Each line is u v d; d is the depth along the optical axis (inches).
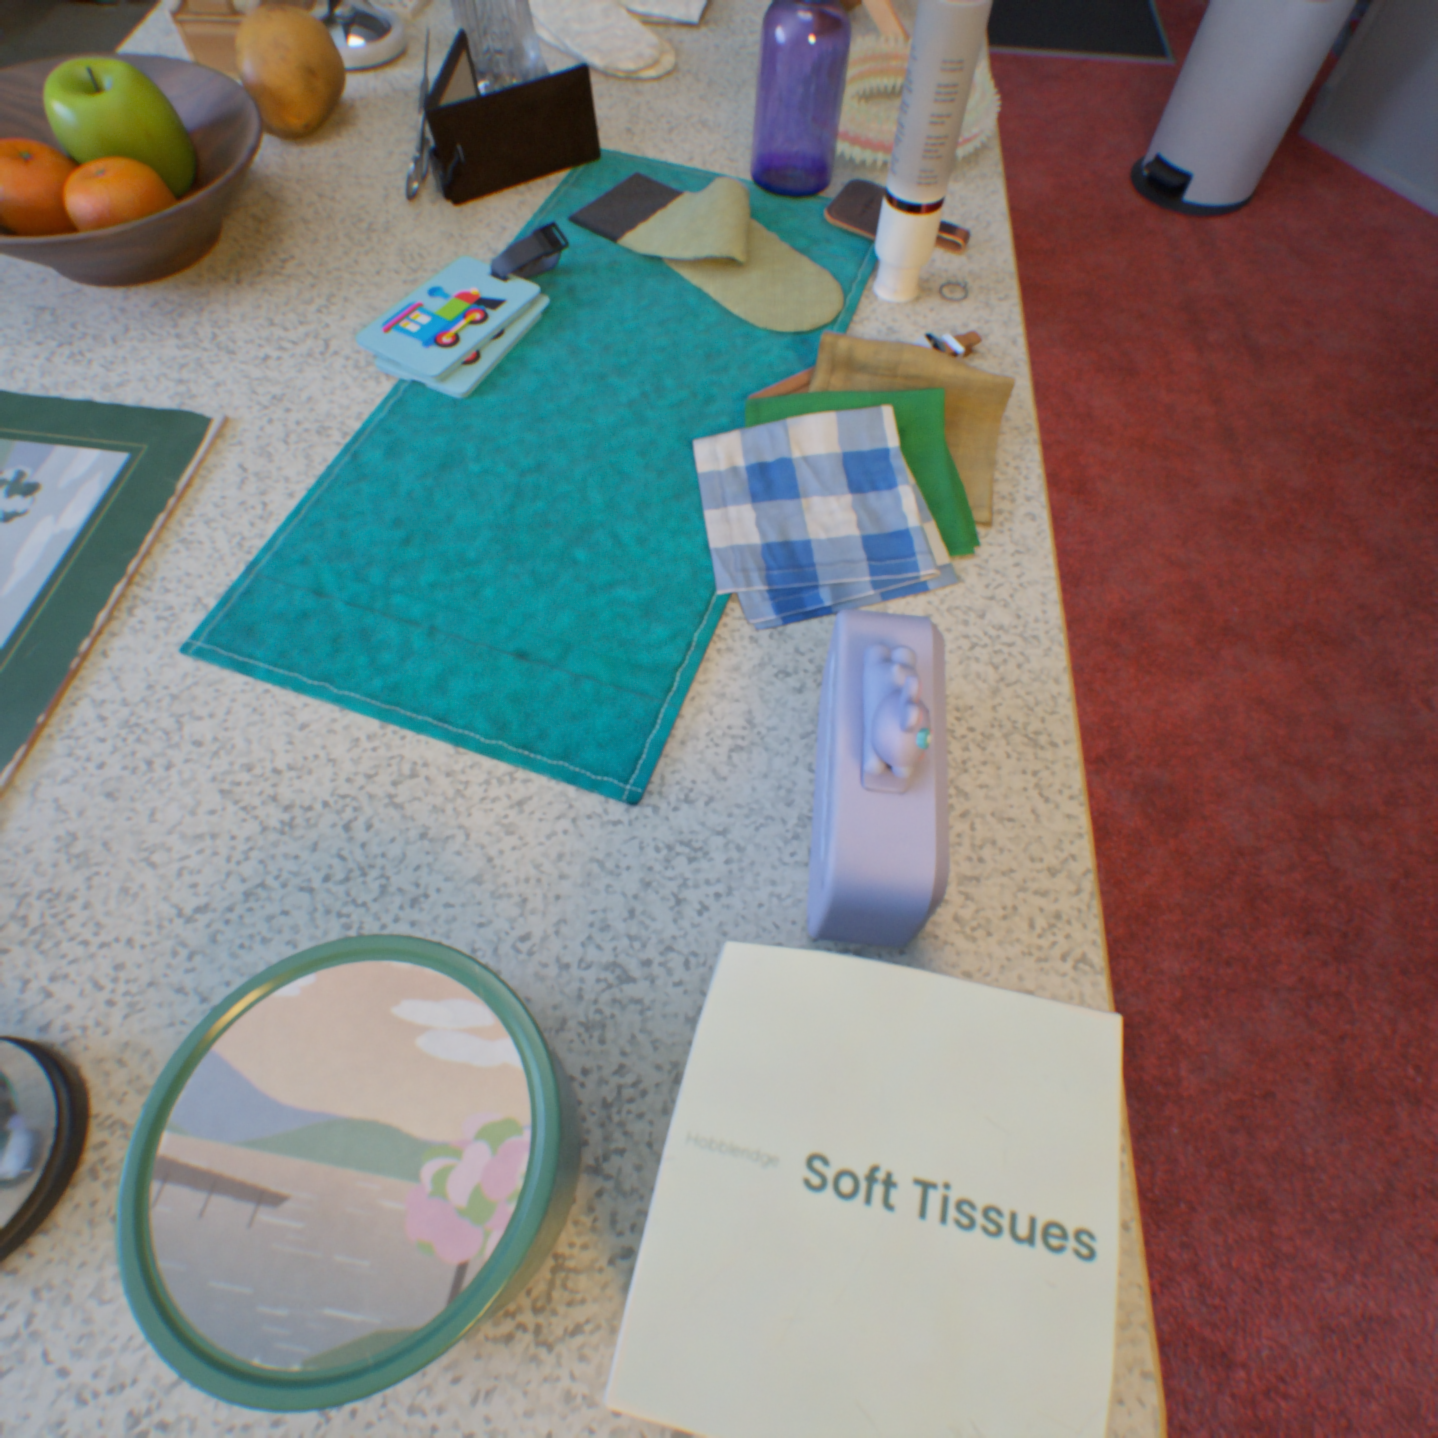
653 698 16.77
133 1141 10.15
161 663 17.05
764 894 15.07
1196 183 76.29
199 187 24.26
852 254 24.14
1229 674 52.93
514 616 17.64
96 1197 12.52
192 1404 11.39
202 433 19.97
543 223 24.46
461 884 15.00
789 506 19.01
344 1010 11.01
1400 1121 40.55
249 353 21.65
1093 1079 9.07
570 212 24.77
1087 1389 7.78
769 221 24.82
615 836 15.52
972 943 14.73
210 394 20.88
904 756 12.00
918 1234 8.33
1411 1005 43.24
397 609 17.65
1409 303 72.09
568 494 19.34
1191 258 74.46
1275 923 45.16
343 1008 11.02
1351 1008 43.08
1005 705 17.11
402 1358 9.20
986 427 20.53
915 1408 7.66
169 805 15.57
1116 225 76.62
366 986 11.16
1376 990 43.57
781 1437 7.53
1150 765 49.63
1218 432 63.66
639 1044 13.78
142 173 21.34
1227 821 48.01
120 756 16.02
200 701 16.65
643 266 23.59
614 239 23.99
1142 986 43.35
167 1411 11.35
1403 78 77.19
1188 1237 37.95
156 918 14.55
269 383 21.12
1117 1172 8.63
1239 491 60.71
